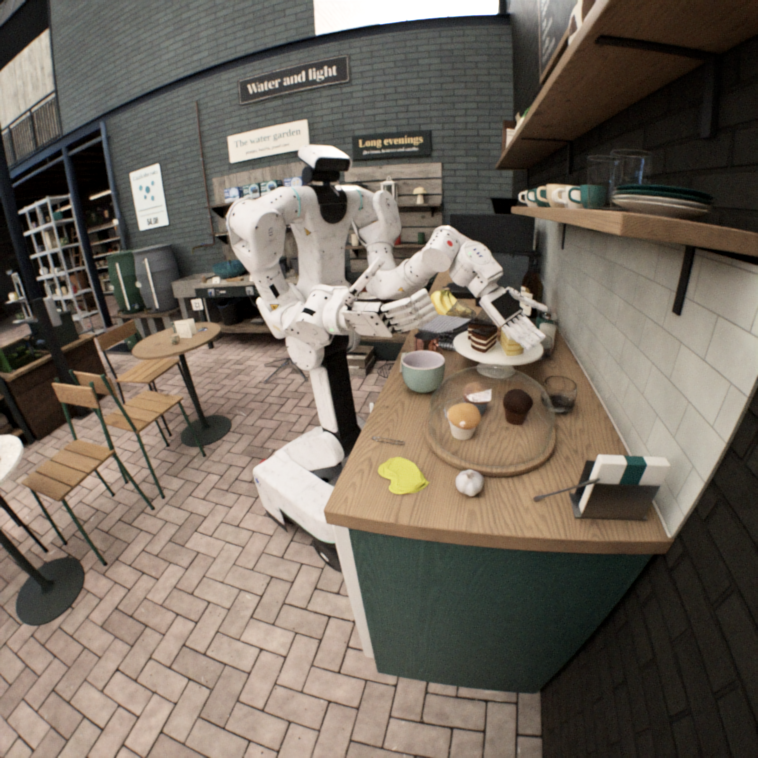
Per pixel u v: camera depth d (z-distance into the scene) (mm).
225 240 3784
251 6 2602
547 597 588
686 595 390
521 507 565
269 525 1624
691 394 457
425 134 2866
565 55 451
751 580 276
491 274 786
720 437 377
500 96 2578
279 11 2605
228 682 940
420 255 865
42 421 2231
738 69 276
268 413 2565
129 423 1544
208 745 740
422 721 847
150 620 1113
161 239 4015
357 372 3037
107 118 3462
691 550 407
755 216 310
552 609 607
